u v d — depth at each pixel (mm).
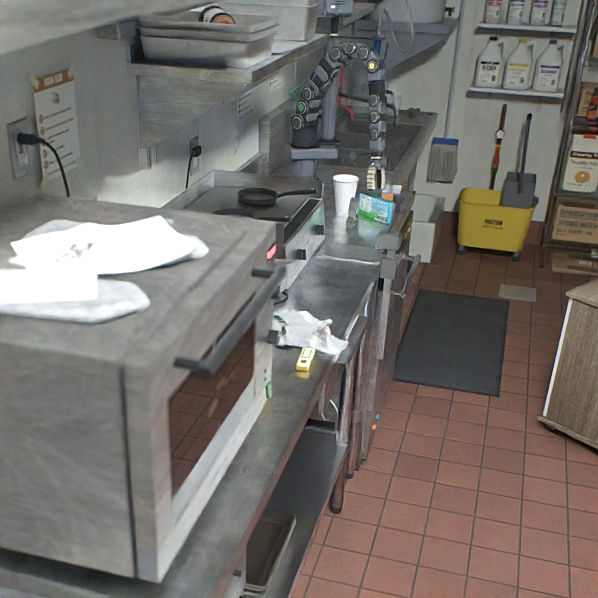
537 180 5199
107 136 2075
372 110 2816
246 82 2042
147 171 2340
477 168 5271
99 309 1185
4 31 1130
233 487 1537
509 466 3171
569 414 3267
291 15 2507
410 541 2775
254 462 1609
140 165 2289
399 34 4549
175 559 1362
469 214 4976
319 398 2064
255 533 2303
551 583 2614
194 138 2640
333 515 2889
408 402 3574
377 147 2837
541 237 5325
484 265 5019
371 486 3039
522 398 3626
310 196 2663
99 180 2073
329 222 2887
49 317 1182
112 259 1373
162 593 1293
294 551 2274
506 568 2670
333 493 2851
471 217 4982
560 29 4576
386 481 3068
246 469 1588
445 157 5219
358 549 2734
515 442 3318
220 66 2083
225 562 1359
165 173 2465
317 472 2600
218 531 1427
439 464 3175
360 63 4681
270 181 2678
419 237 4967
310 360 1953
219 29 2030
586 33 4348
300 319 2168
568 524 2876
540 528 2850
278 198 2619
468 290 4673
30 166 1758
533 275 4900
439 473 3120
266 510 2369
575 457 3235
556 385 3274
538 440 3335
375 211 2906
